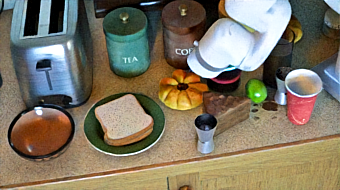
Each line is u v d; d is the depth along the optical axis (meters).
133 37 1.348
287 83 1.272
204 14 1.377
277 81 1.319
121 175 1.258
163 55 1.488
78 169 1.264
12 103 1.402
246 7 1.096
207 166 1.282
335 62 1.413
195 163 1.268
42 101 1.343
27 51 1.251
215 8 1.602
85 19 1.393
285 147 1.280
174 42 1.391
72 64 1.287
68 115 1.285
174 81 1.374
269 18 1.102
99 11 1.469
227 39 1.141
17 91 1.428
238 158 1.280
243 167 1.356
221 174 1.362
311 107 1.274
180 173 1.285
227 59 1.172
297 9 1.587
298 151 1.298
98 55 1.499
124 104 1.333
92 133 1.307
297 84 1.301
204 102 1.290
